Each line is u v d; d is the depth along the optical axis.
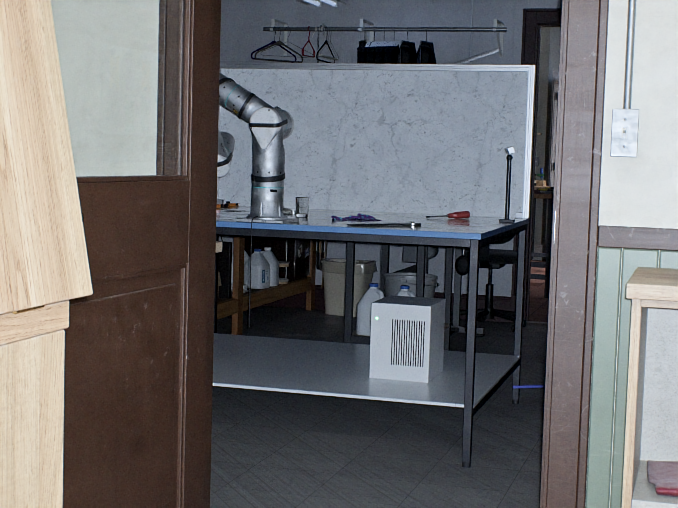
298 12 8.880
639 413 2.648
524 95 5.673
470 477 4.410
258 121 4.702
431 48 8.186
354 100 5.898
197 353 3.071
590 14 2.795
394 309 4.995
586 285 2.842
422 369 4.980
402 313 4.987
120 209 2.657
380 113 5.867
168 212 2.877
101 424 2.643
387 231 4.557
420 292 5.981
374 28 8.403
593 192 2.816
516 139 5.697
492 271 8.618
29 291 1.346
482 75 5.720
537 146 13.831
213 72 3.188
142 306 2.793
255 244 8.542
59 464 1.499
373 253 8.849
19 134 1.366
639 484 2.612
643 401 2.817
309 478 4.330
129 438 2.768
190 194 2.983
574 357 2.859
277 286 8.214
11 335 1.379
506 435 5.094
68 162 1.463
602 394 2.856
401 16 8.672
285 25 8.911
